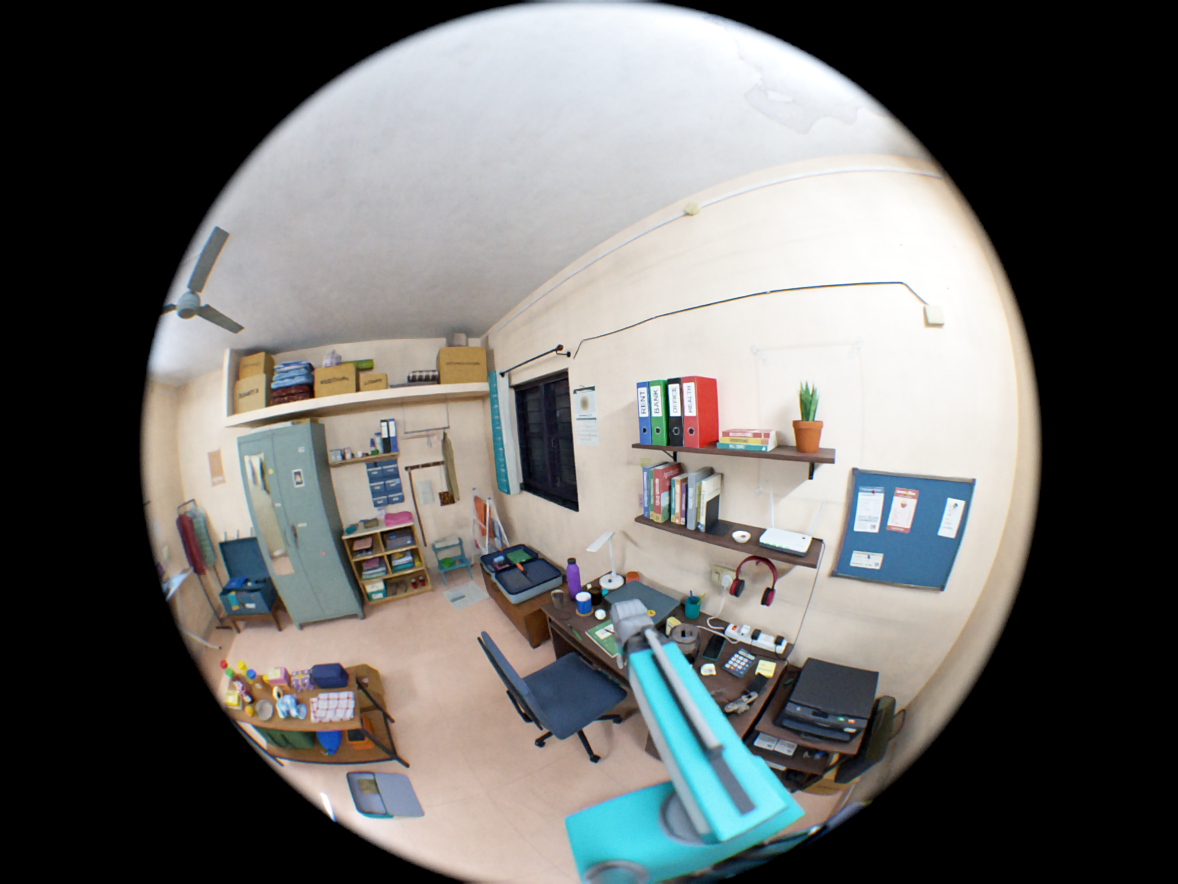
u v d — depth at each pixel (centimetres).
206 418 76.7
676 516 111.7
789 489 85.6
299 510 146.0
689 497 103.6
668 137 52.8
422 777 49.9
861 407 60.9
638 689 34.9
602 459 165.7
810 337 70.9
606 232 125.3
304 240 53.5
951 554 28.1
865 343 55.2
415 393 219.4
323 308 123.5
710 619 112.2
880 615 50.6
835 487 71.2
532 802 51.8
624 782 66.4
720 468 108.3
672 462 122.3
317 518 158.5
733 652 87.3
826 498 74.1
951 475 32.4
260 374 114.7
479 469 324.2
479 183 72.9
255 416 111.7
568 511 203.4
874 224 34.9
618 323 139.6
